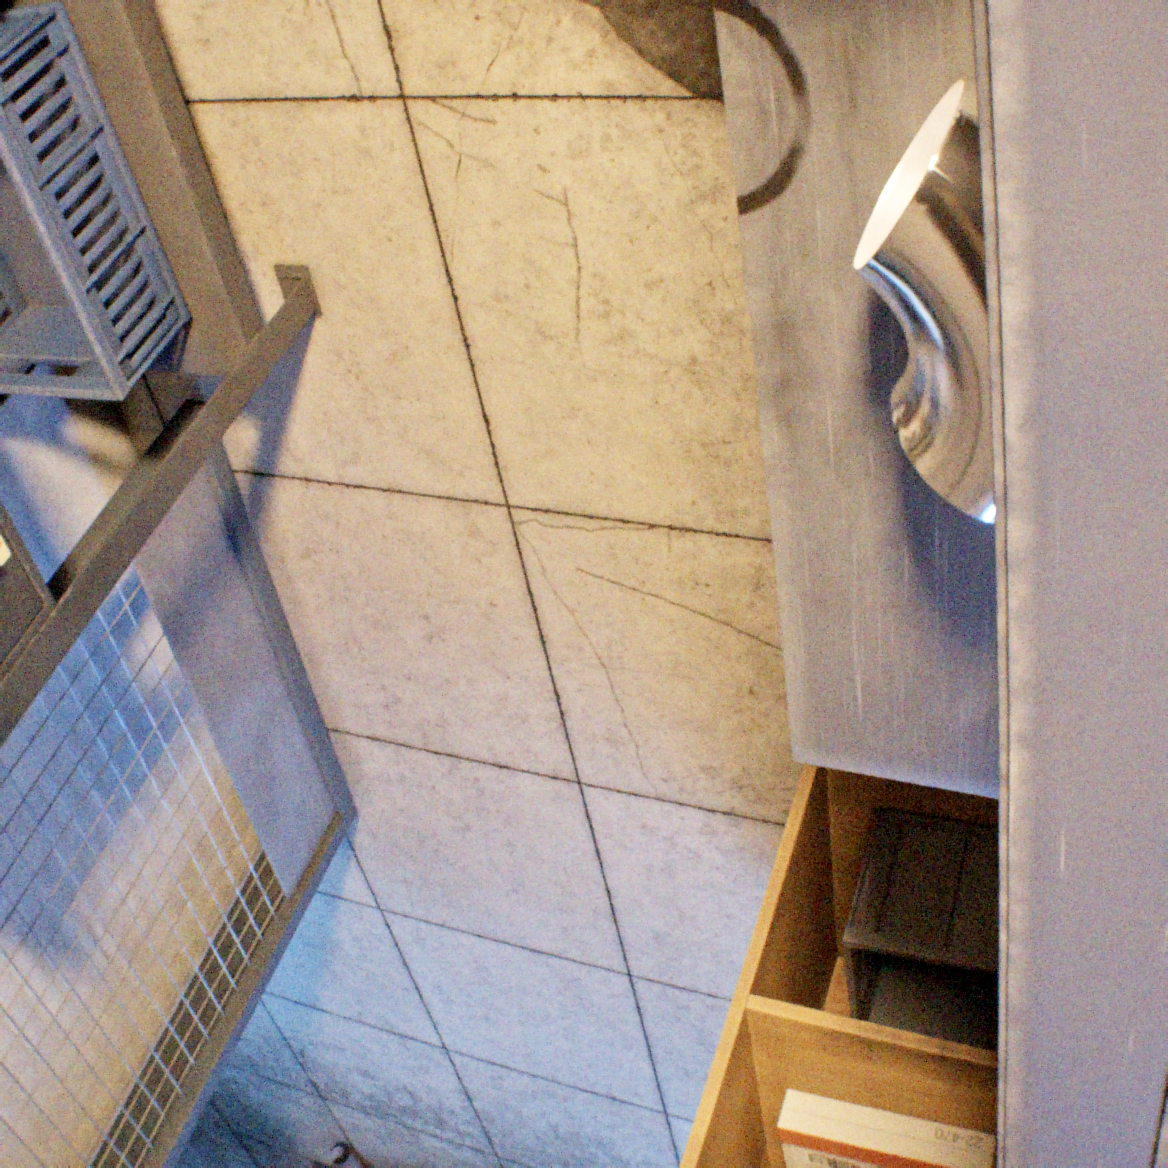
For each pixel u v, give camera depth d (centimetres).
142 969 242.9
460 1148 394.7
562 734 234.4
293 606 239.0
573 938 281.4
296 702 246.0
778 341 50.8
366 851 289.6
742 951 260.5
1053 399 19.0
